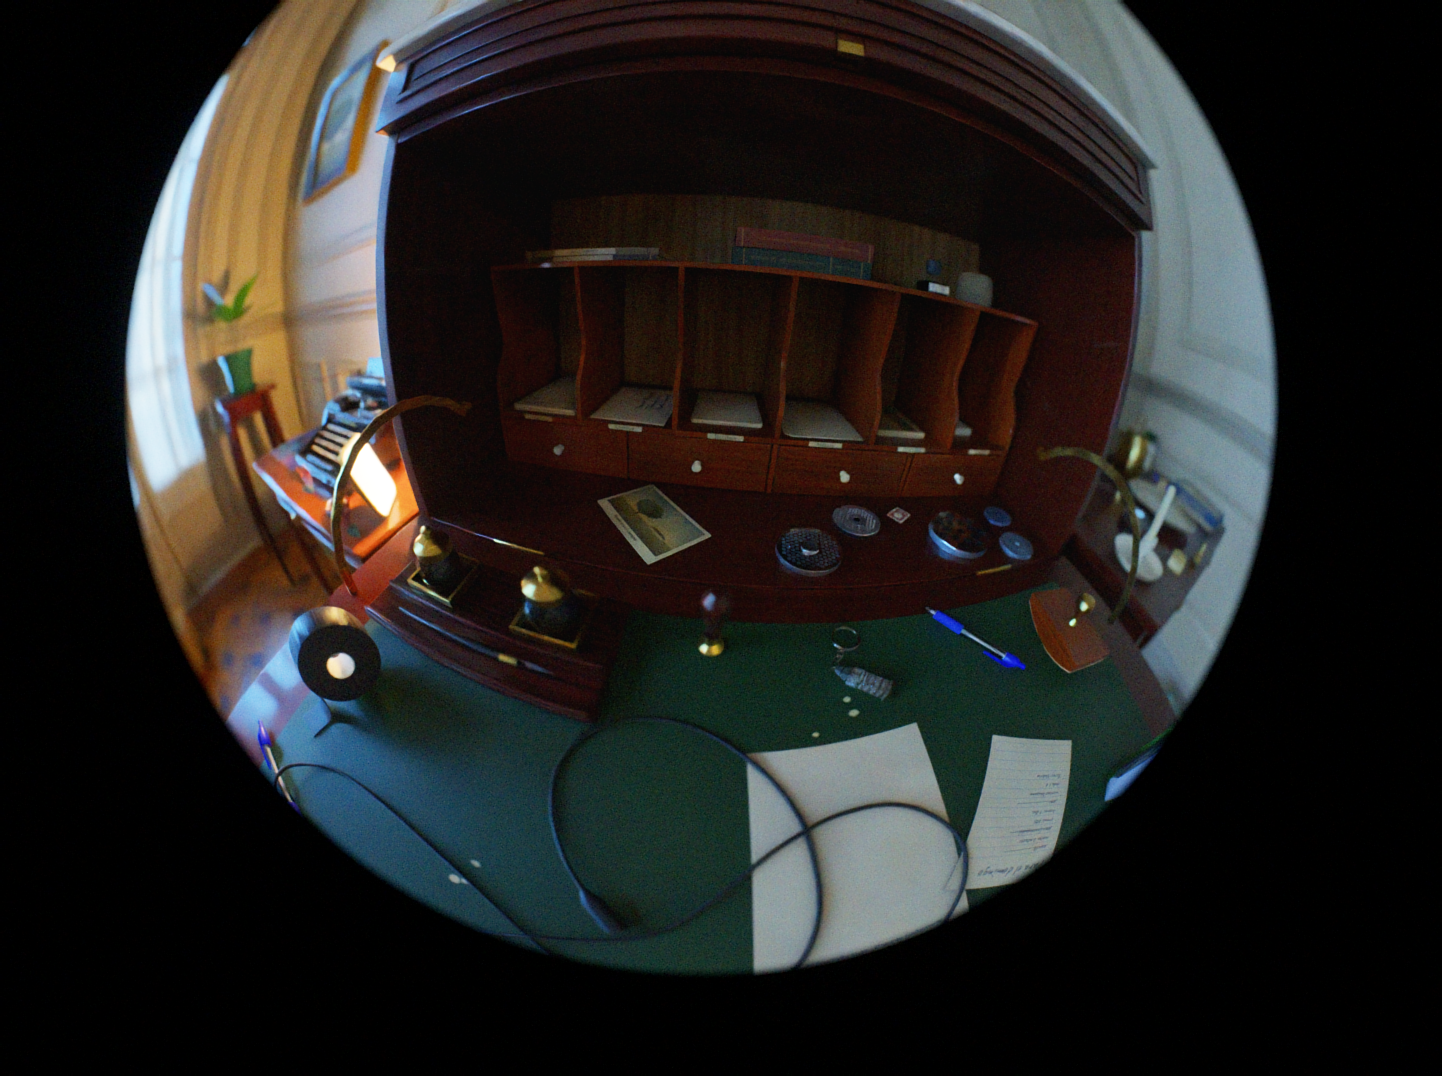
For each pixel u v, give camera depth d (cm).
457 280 38.2
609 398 59.1
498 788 9.5
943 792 8.4
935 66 14.2
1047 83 10.9
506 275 46.2
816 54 16.4
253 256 53.1
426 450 35.4
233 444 40.8
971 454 45.3
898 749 13.5
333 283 75.3
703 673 22.3
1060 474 32.2
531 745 13.8
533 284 54.6
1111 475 21.6
